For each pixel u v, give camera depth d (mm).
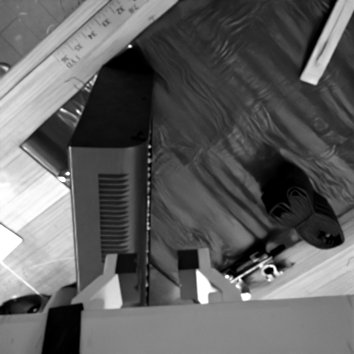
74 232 498
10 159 757
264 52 680
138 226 502
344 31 667
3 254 841
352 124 731
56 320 183
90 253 509
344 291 885
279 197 742
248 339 170
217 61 686
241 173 770
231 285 207
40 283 874
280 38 671
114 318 184
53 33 668
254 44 675
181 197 790
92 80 698
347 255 847
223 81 699
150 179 751
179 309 186
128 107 547
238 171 768
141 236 513
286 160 759
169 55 682
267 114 723
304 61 686
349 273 866
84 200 478
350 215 808
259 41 673
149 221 789
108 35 669
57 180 775
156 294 887
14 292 883
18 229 819
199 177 773
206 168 765
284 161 760
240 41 673
